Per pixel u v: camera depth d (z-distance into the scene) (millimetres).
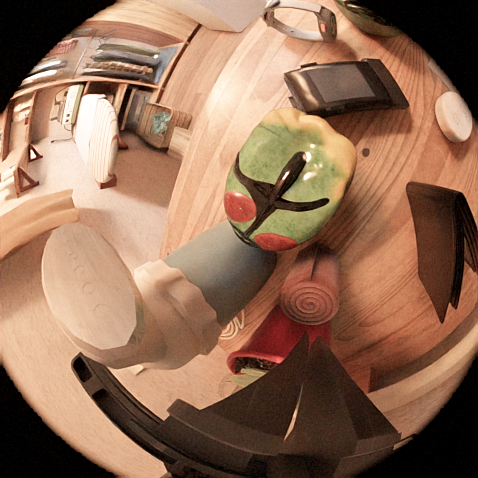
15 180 191
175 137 954
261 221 119
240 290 143
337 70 70
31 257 231
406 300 130
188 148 220
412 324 120
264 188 112
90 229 63
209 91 958
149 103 1025
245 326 301
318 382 51
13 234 140
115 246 467
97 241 58
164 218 680
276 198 107
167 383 266
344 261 168
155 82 1047
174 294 101
